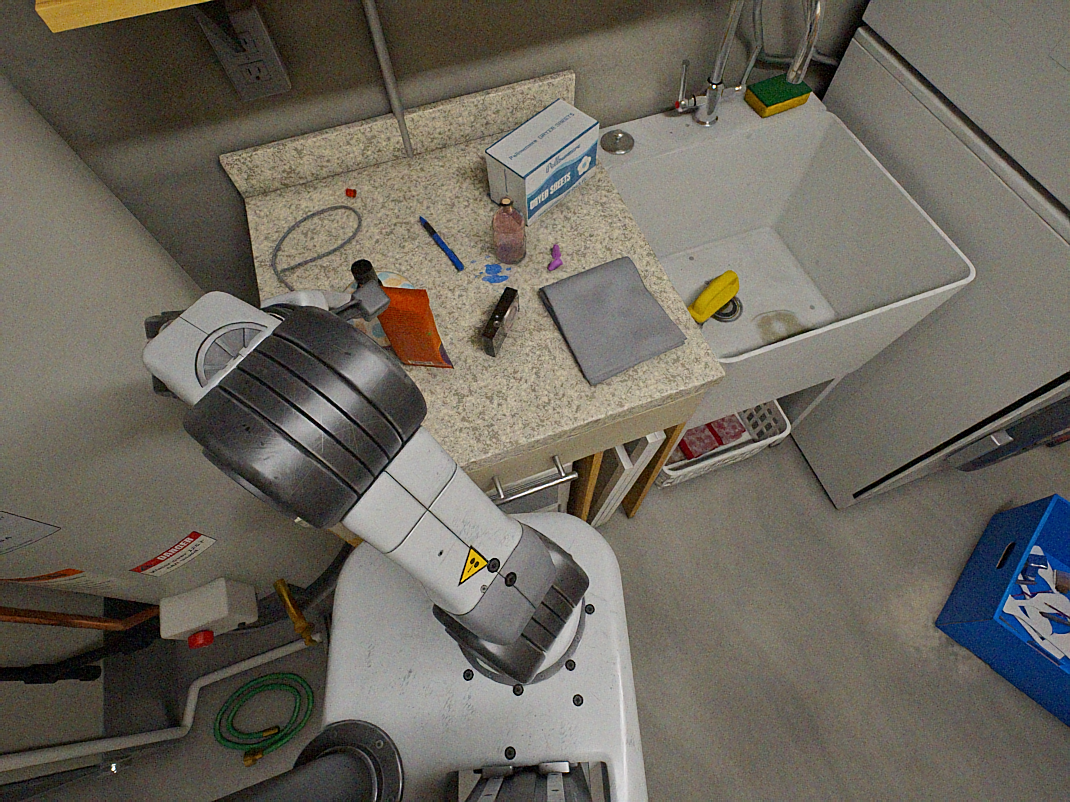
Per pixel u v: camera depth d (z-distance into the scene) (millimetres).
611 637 471
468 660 463
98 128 807
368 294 451
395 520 242
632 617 1492
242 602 1033
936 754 1341
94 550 734
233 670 1427
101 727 1159
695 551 1568
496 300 854
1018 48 809
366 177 981
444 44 875
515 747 436
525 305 849
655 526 1602
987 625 1306
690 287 1313
